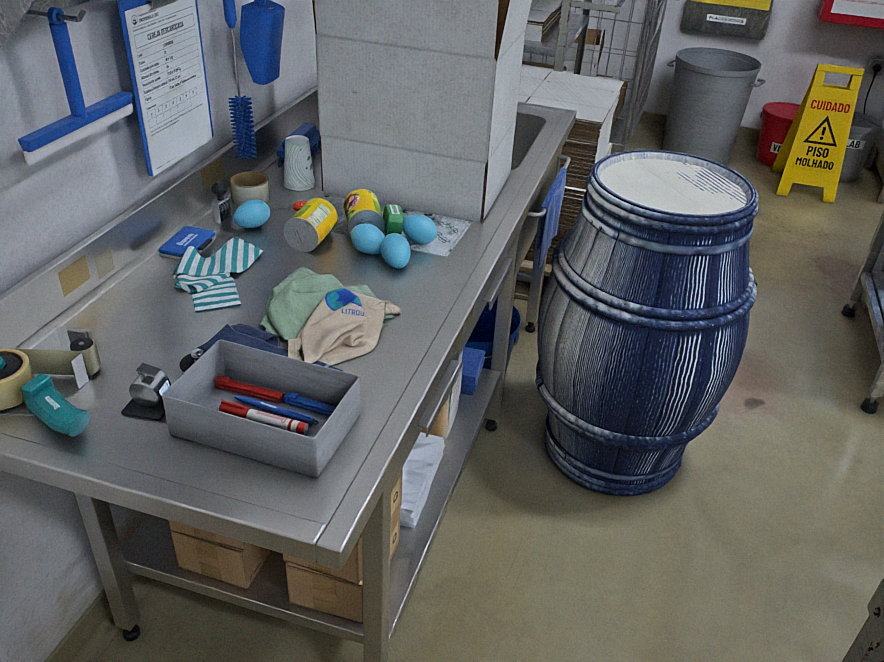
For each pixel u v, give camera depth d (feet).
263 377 4.034
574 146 8.791
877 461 7.805
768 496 7.320
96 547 5.143
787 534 6.950
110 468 3.540
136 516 5.921
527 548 6.650
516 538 6.732
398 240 5.099
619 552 6.673
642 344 6.008
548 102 8.947
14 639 4.884
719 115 13.190
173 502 3.402
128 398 3.956
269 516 3.367
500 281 5.745
